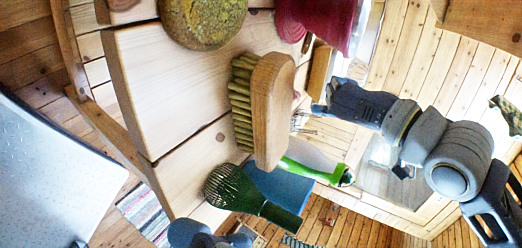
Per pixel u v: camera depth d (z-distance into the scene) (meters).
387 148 2.541
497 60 0.689
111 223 0.872
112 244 0.901
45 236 0.419
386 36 1.040
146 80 0.114
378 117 0.233
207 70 0.158
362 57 0.798
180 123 0.153
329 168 0.304
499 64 0.688
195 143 0.178
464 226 1.076
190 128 0.166
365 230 2.557
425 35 0.905
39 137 0.380
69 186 0.492
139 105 0.115
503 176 0.122
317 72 0.392
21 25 0.332
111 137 0.349
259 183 0.266
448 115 1.008
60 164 0.453
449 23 0.559
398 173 0.262
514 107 0.472
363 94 0.243
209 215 0.252
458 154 0.142
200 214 0.231
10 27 0.303
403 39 0.991
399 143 0.217
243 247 0.108
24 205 0.353
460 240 1.039
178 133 0.155
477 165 0.128
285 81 0.180
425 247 1.484
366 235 2.488
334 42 0.214
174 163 0.162
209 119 0.184
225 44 0.149
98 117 0.400
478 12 0.334
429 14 0.837
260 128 0.196
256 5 0.178
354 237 2.475
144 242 1.144
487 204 0.122
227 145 0.230
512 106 0.476
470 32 0.383
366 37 0.710
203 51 0.137
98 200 0.606
